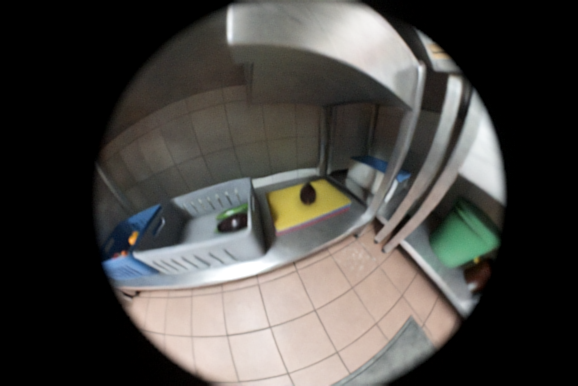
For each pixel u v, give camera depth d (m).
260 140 0.570
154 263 0.162
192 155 0.437
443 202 0.403
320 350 0.181
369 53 0.063
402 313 0.218
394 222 0.402
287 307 0.327
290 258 0.338
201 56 0.091
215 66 0.153
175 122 0.295
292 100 0.352
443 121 0.127
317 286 0.398
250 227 0.248
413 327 0.146
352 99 0.281
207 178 0.552
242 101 0.401
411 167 0.594
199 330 0.176
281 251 0.360
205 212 0.482
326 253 0.532
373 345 0.155
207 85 0.241
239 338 0.200
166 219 0.307
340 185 0.736
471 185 0.208
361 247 0.536
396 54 0.060
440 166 0.384
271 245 0.379
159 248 0.227
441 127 0.140
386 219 0.447
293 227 0.419
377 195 0.394
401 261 0.419
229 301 0.319
